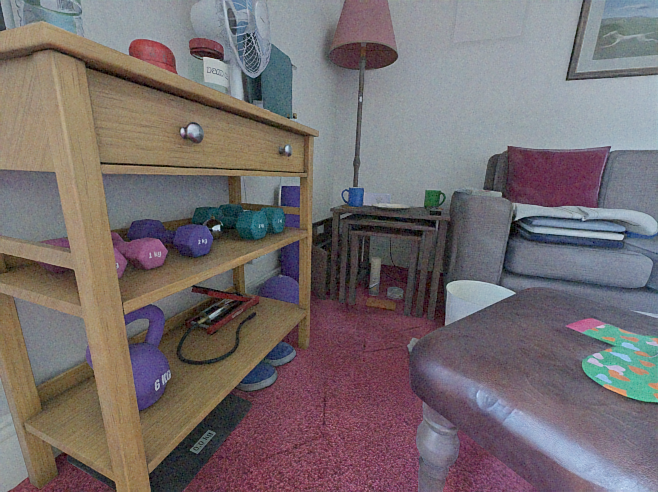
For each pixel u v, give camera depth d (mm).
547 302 554
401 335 1227
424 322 1345
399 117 1945
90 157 351
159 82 412
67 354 671
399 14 1815
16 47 309
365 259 1697
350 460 680
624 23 1459
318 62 1721
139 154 425
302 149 912
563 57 1584
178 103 476
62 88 317
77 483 609
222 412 772
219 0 729
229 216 934
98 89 365
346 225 1418
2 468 571
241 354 786
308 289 1051
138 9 727
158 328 646
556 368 356
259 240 816
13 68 341
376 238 2186
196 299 1030
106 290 387
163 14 789
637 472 246
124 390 428
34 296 436
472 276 1137
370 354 1088
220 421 744
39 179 587
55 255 399
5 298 511
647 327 467
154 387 588
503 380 342
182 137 490
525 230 1164
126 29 706
